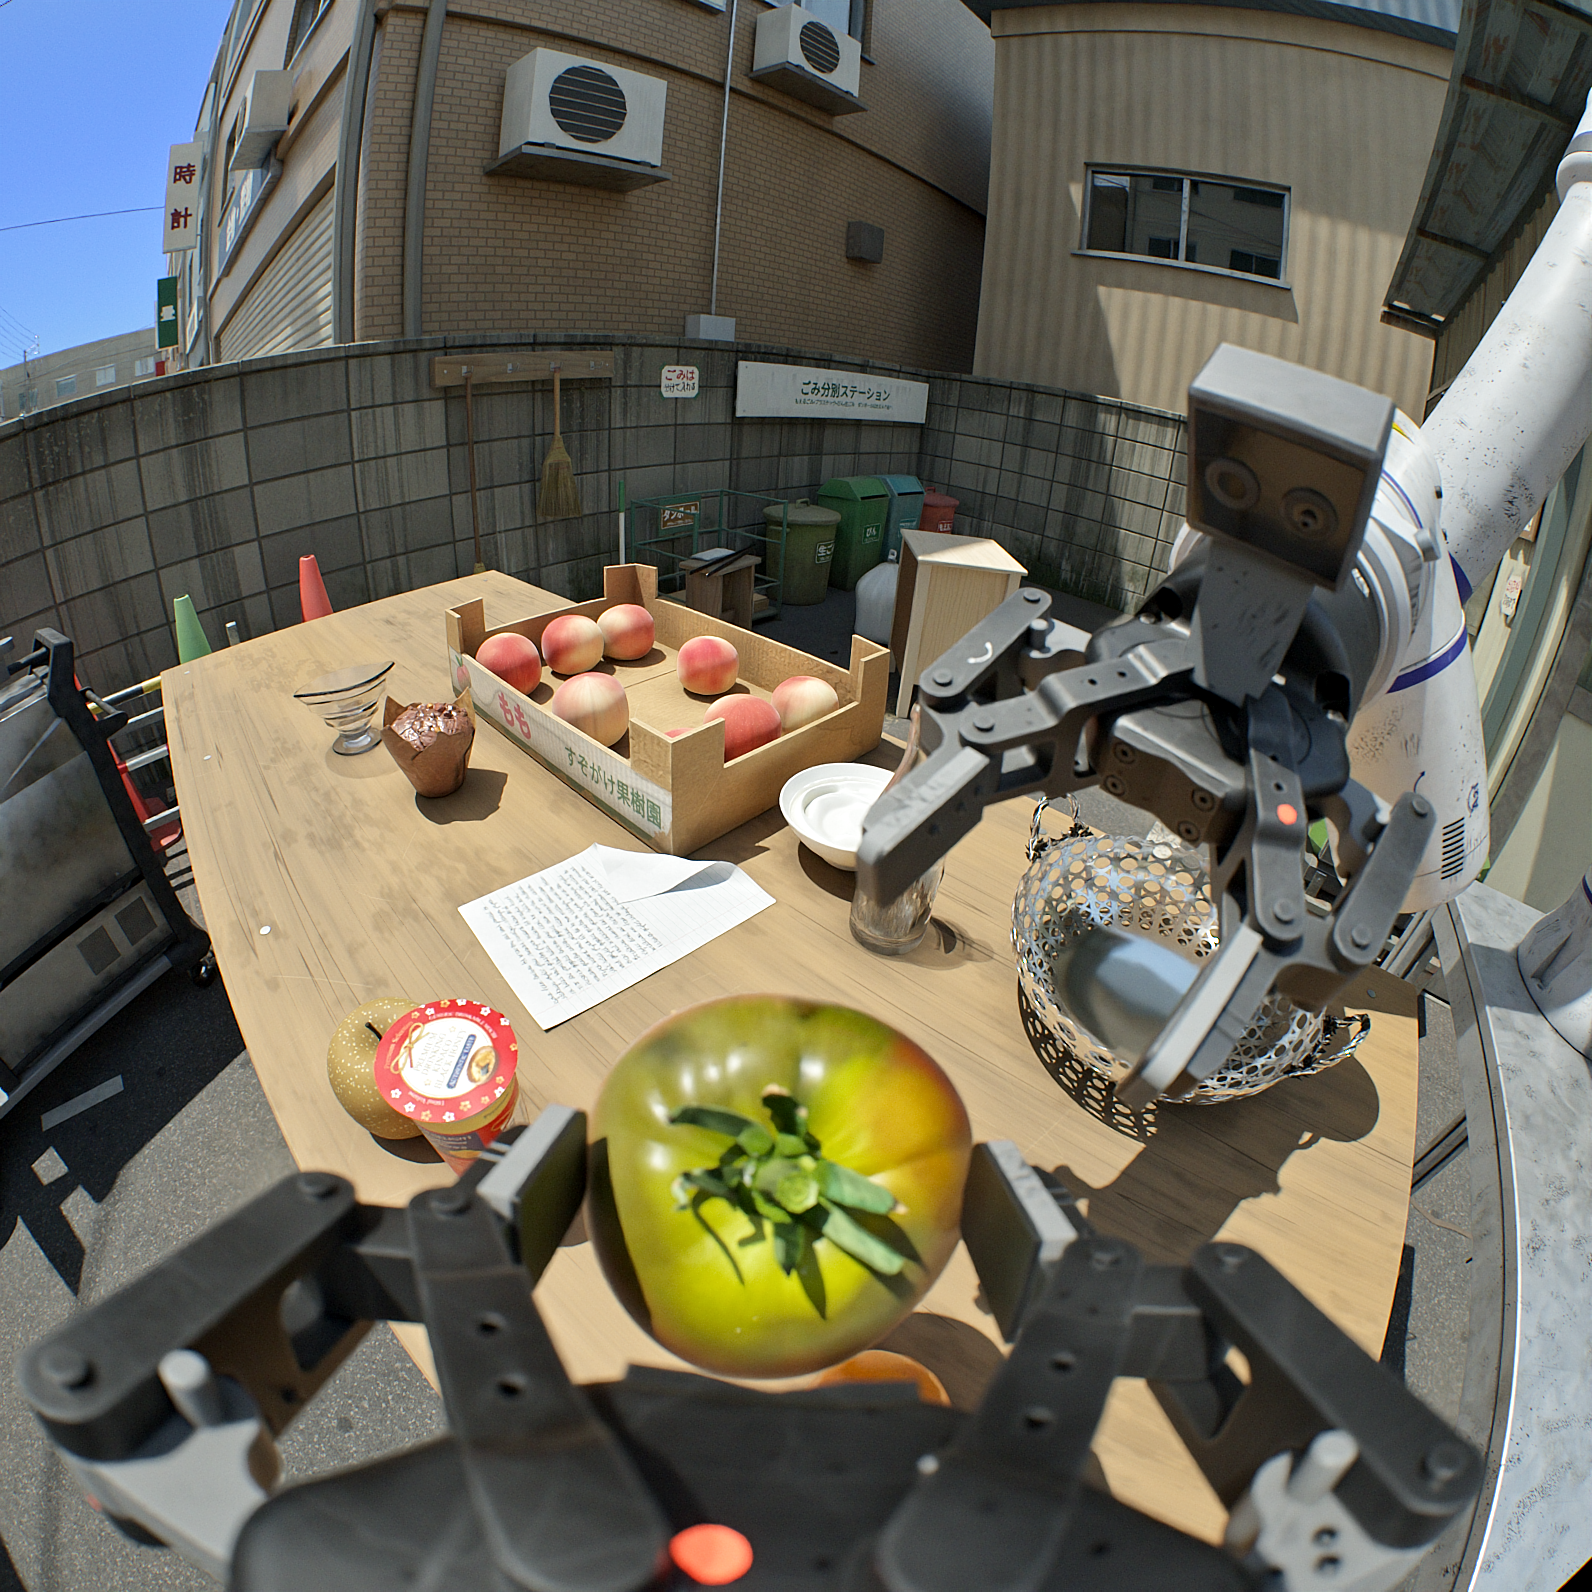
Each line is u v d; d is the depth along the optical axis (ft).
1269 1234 0.905
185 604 5.071
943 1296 0.901
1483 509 0.782
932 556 7.562
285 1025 1.241
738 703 2.161
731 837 1.997
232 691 2.641
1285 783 0.410
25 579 4.150
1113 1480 0.561
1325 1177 0.985
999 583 7.644
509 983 1.456
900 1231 0.344
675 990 1.492
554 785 2.168
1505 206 2.672
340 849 1.791
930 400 14.985
